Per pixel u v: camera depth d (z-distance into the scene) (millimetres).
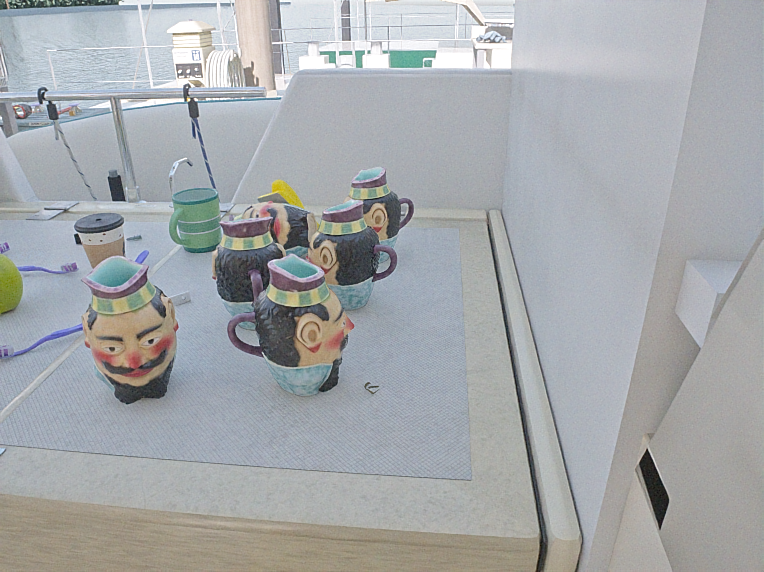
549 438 650
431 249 1142
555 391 697
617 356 463
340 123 1318
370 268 884
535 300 863
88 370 778
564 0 702
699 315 361
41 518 588
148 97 1358
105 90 1363
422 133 1310
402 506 565
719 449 327
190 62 3518
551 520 550
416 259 1100
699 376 357
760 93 332
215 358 803
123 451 635
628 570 467
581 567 540
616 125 483
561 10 719
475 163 1328
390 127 1311
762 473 281
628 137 450
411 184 1366
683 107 346
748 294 302
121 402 715
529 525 541
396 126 1309
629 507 474
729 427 317
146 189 1944
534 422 679
